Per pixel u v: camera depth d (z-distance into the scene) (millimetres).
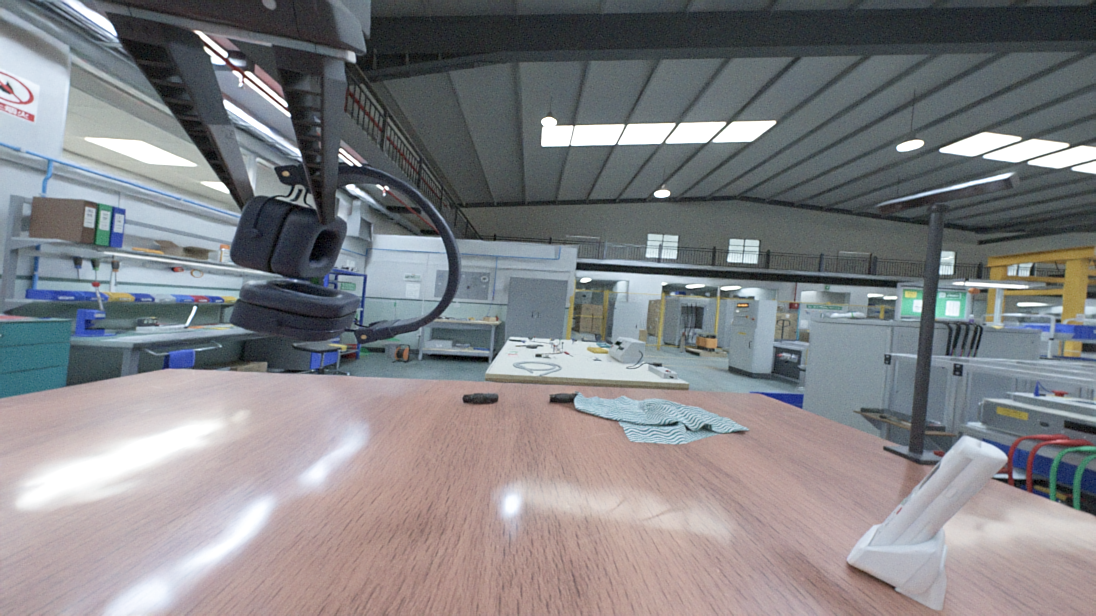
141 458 457
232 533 325
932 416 2084
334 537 327
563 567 305
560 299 5055
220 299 2753
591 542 339
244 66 2352
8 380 1479
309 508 369
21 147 1749
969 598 294
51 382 1614
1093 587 315
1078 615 283
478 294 5475
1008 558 349
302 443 529
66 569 274
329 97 191
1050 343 3771
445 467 477
